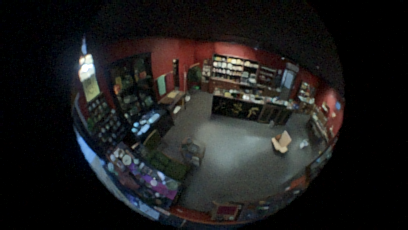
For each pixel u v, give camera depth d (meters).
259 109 2.857
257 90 4.241
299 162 1.041
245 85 4.121
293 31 0.425
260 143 2.243
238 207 0.380
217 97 3.092
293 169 0.959
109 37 0.510
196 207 0.633
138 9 0.312
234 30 1.364
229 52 4.007
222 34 2.024
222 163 1.775
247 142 2.338
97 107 0.593
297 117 3.142
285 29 0.500
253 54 3.705
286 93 4.201
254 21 0.676
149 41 1.662
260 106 2.798
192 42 3.938
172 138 2.337
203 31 1.818
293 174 0.790
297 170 0.818
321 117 1.771
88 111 0.356
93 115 0.481
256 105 2.827
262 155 1.843
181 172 1.029
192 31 1.830
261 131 2.689
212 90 4.731
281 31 0.612
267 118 2.855
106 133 0.751
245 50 3.739
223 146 2.252
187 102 4.053
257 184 1.064
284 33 0.618
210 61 4.442
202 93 4.884
